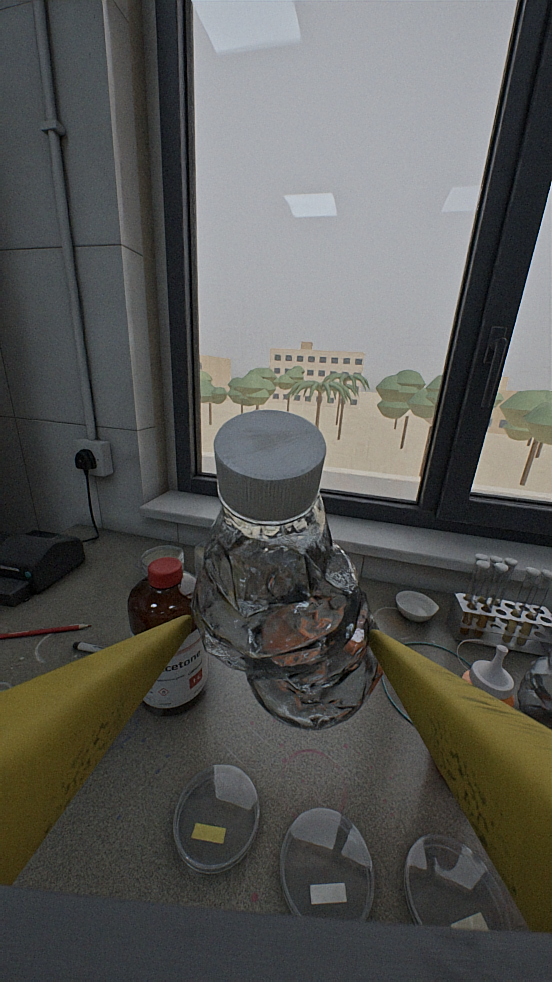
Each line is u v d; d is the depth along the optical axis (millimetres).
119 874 309
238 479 80
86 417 836
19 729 55
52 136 645
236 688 504
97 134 642
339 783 392
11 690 68
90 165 663
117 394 817
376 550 752
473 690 85
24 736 54
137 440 846
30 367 856
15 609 633
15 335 836
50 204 708
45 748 57
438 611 701
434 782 398
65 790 62
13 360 862
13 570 660
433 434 804
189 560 833
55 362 832
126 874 309
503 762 59
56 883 300
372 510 874
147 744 421
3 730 54
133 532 948
